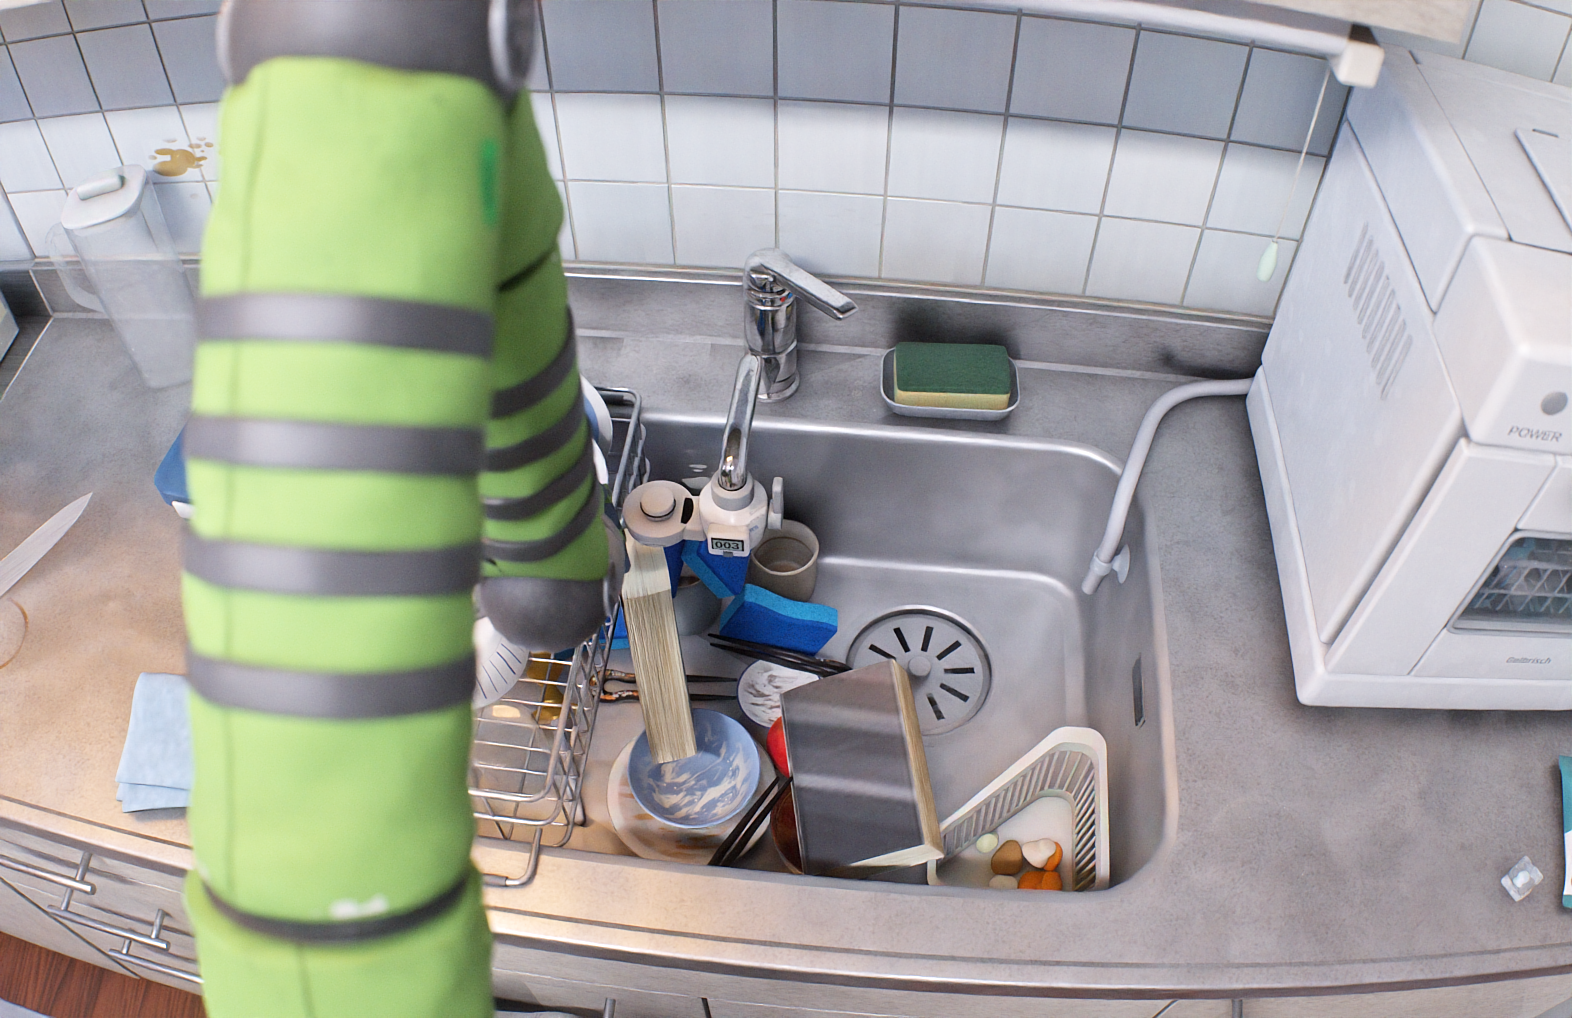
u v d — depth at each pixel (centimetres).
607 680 116.5
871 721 99.7
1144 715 96.8
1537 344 57.7
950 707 115.4
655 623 95.6
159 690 91.5
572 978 98.6
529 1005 110.5
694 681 116.5
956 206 105.4
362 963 32.8
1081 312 111.4
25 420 116.3
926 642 123.5
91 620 99.7
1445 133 70.9
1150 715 95.4
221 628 32.5
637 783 104.0
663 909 83.8
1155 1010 90.8
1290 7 51.0
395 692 33.2
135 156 108.9
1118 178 100.3
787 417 113.7
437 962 34.6
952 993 81.8
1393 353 76.3
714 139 102.7
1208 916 81.8
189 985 144.3
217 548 31.8
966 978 79.7
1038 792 106.2
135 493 109.3
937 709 120.7
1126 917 82.2
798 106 98.9
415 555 33.3
